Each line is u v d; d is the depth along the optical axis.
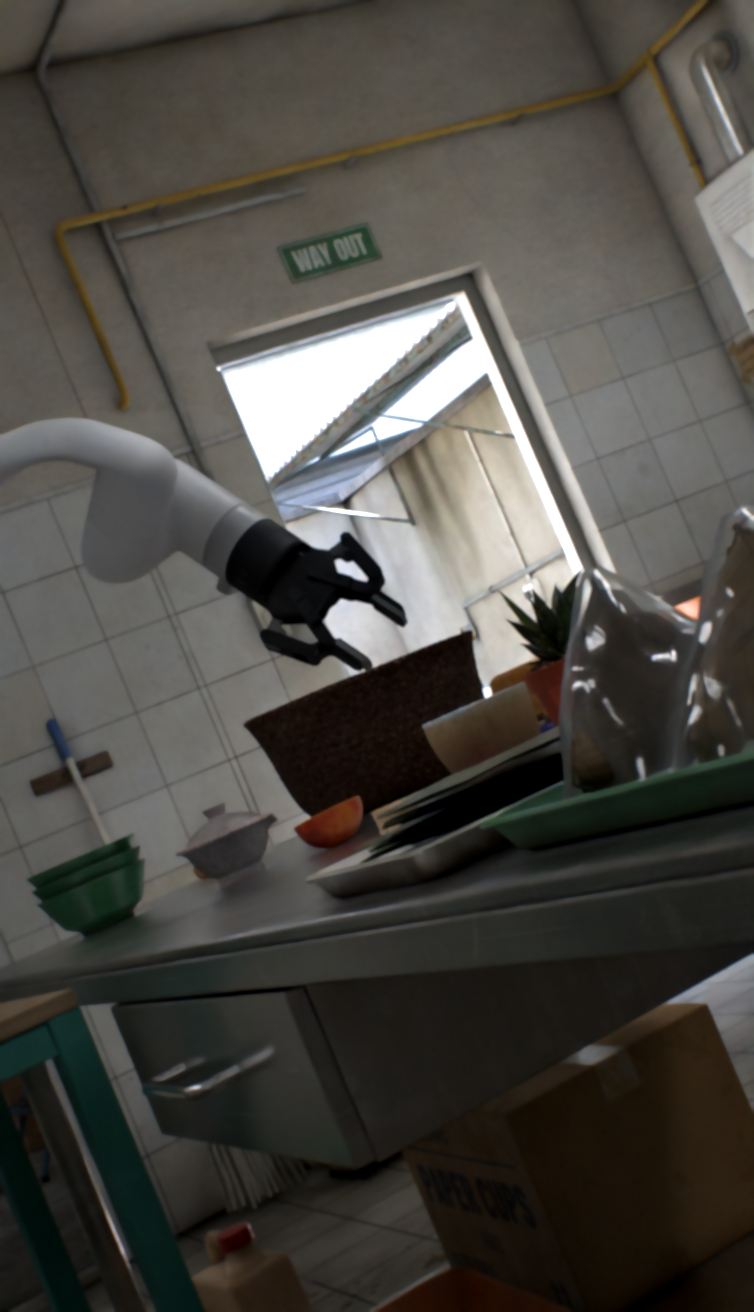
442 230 4.941
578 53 5.267
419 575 8.412
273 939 1.063
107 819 4.208
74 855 4.158
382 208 4.877
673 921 0.656
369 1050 1.098
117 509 1.572
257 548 1.602
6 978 1.884
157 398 4.489
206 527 1.623
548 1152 1.915
